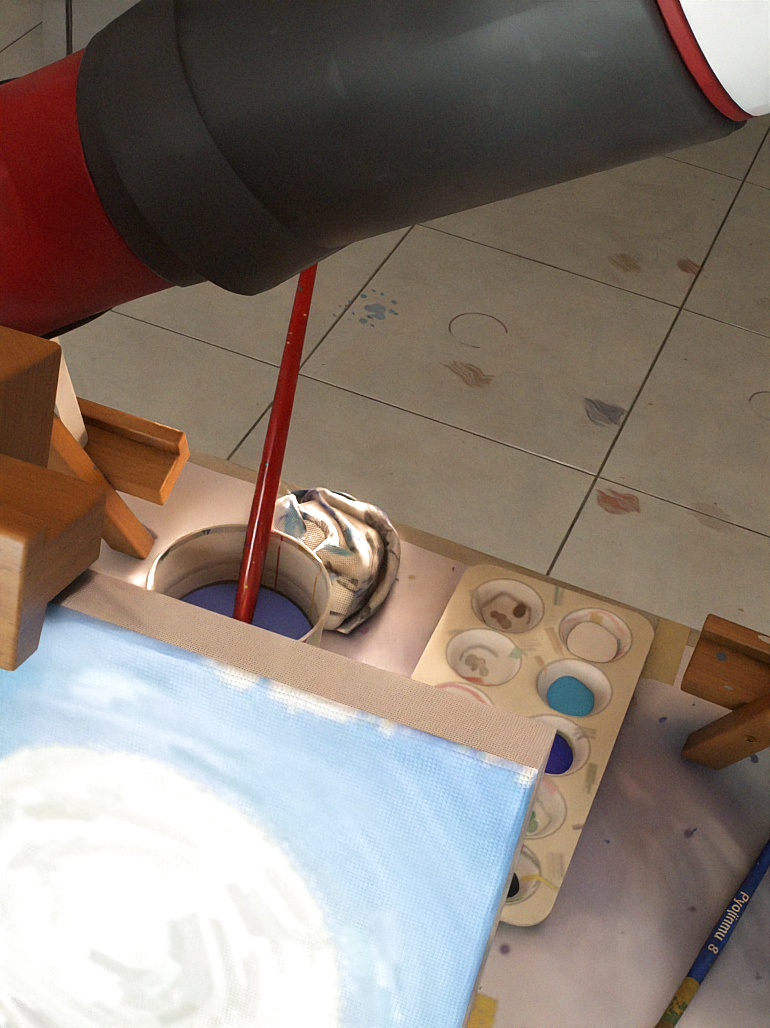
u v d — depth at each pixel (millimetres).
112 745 313
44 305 521
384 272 2506
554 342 2415
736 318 2509
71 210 495
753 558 2113
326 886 310
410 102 419
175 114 453
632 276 2565
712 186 2799
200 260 476
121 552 964
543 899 796
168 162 458
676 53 390
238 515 994
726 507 2182
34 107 498
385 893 306
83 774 318
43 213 501
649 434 2279
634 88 397
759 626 2023
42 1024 347
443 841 298
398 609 951
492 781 290
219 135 450
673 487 2201
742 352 2445
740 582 2078
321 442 2201
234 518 992
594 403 2317
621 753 887
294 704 297
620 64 393
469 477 2177
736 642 843
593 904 812
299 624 832
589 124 411
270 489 814
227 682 300
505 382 2334
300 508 938
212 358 2312
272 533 829
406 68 415
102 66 473
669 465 2234
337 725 296
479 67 406
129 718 309
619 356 2406
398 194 446
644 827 851
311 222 463
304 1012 323
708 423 2310
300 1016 324
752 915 815
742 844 848
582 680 915
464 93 412
